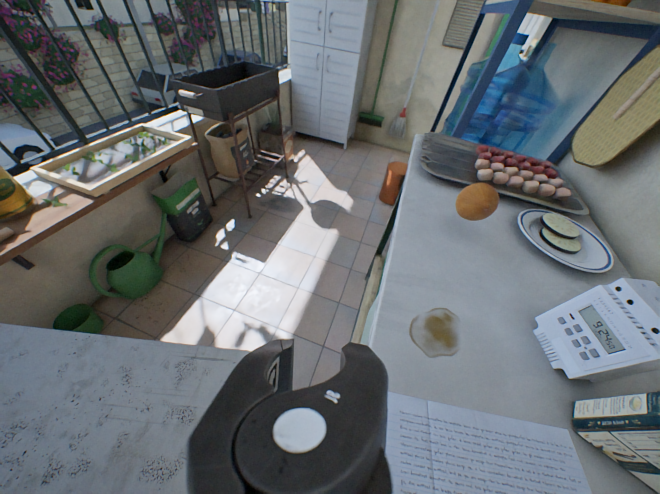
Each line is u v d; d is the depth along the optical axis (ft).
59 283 3.059
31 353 0.803
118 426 0.704
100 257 3.063
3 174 2.164
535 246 1.404
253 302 3.880
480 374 0.867
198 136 4.472
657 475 0.638
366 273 4.538
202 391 0.790
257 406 0.281
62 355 0.811
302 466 0.207
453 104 6.939
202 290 3.922
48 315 3.047
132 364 0.819
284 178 6.433
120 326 3.390
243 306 3.813
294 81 6.907
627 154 1.608
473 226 1.469
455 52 6.105
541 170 1.909
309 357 3.397
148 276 3.680
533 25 5.183
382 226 5.524
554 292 1.176
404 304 1.035
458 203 1.289
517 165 1.976
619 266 1.367
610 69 1.987
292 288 4.139
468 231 1.430
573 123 2.240
